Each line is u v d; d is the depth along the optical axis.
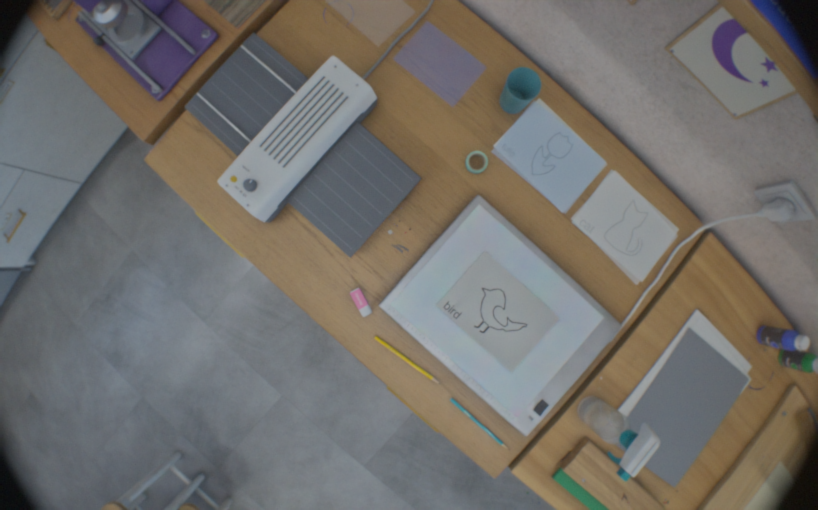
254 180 0.712
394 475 1.637
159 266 1.648
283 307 1.648
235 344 1.644
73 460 1.628
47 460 1.626
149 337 1.642
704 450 0.790
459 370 0.765
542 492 0.787
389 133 0.799
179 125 0.797
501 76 0.803
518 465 0.788
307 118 0.720
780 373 0.794
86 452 1.629
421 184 0.797
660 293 0.807
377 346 0.791
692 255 0.801
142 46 0.755
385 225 0.795
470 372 0.762
